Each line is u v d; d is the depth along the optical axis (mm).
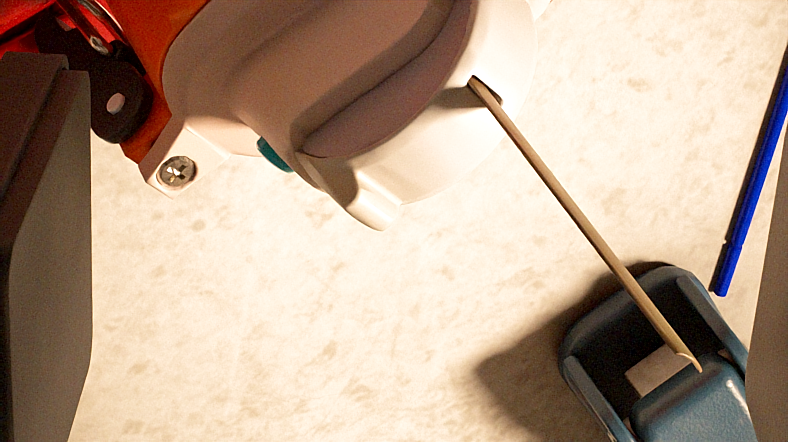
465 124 214
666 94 383
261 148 231
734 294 430
